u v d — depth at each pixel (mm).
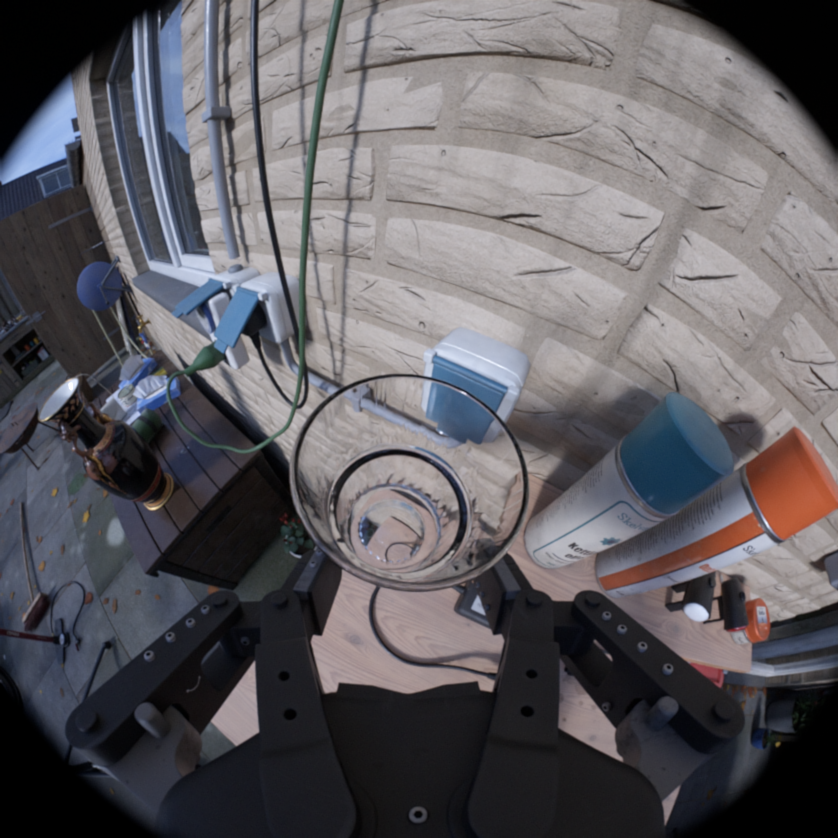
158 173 381
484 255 175
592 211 116
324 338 345
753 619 118
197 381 1238
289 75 100
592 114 71
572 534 176
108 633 514
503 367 193
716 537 103
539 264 159
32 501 664
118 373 1711
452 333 220
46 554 543
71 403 278
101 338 1601
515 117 94
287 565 1060
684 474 93
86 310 1308
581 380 200
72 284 1040
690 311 116
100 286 918
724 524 99
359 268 241
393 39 67
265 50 76
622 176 90
